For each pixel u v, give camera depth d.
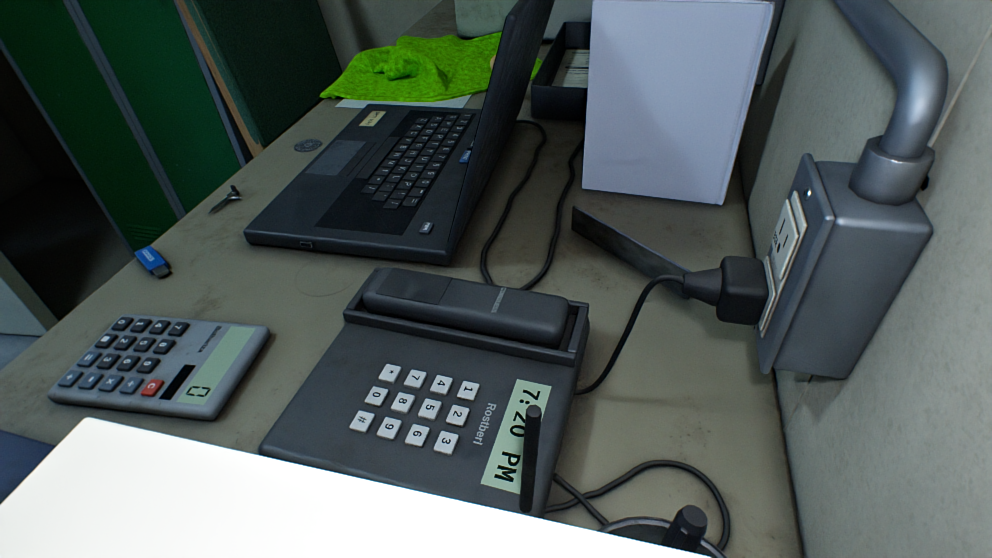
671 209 0.608
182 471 0.094
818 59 0.427
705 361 0.441
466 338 0.420
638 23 0.516
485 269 0.538
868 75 0.328
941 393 0.217
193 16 1.008
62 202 2.169
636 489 0.362
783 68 0.533
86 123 1.439
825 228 0.244
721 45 0.506
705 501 0.353
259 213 0.646
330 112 0.861
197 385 0.432
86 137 1.473
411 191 0.622
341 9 1.531
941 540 0.206
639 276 0.525
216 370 0.443
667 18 0.506
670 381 0.428
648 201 0.622
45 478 0.094
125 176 1.536
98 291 0.550
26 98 2.061
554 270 0.538
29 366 0.476
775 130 0.533
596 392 0.423
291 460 0.361
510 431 0.366
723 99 0.537
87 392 0.433
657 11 0.505
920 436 0.228
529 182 0.668
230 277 0.556
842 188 0.260
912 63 0.228
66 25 1.253
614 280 0.522
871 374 0.277
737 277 0.302
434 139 0.719
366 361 0.420
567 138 0.751
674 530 0.218
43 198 2.202
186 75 1.260
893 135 0.236
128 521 0.087
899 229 0.238
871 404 0.273
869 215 0.243
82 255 1.885
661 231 0.578
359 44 1.586
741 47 0.502
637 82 0.551
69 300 1.704
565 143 0.741
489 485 0.337
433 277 0.451
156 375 0.443
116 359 0.457
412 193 0.618
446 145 0.705
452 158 0.681
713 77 0.526
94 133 1.456
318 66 1.352
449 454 0.354
